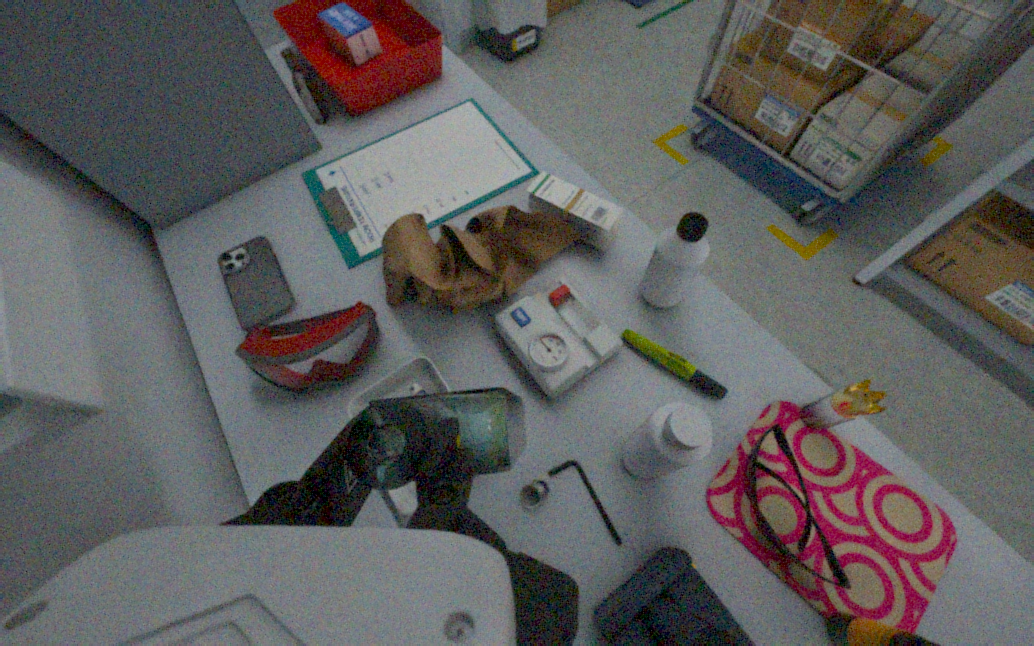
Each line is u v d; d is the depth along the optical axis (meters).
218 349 0.542
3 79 0.440
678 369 0.476
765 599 0.387
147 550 0.089
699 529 0.416
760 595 0.388
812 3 1.272
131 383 0.439
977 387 1.331
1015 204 1.177
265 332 0.516
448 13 2.124
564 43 2.308
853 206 1.684
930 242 1.356
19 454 0.192
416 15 0.754
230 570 0.083
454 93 0.753
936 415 1.300
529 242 0.566
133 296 0.538
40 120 0.478
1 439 0.188
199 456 0.467
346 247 0.602
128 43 0.477
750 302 1.516
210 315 0.566
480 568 0.084
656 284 0.483
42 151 0.550
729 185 1.773
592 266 0.566
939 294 1.335
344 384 0.509
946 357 1.381
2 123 0.508
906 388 1.343
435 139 0.694
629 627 0.335
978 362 1.367
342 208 0.633
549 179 0.568
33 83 0.454
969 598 0.378
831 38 1.285
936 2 2.276
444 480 0.140
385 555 0.086
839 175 1.457
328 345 0.455
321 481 0.135
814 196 1.570
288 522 0.120
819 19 1.281
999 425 1.275
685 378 0.476
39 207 0.249
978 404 1.307
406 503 0.432
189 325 0.561
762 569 0.397
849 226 1.641
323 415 0.493
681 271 0.443
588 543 0.416
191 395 0.523
